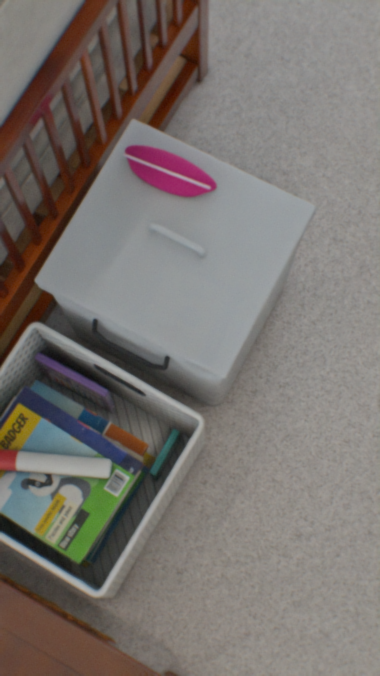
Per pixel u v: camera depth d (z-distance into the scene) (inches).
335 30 86.77
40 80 56.28
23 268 68.17
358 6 87.40
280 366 78.53
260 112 84.71
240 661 72.48
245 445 76.85
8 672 65.49
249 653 72.62
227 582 74.04
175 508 75.61
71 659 65.62
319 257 81.00
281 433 77.06
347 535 74.83
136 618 73.44
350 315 79.59
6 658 65.73
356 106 84.71
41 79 56.29
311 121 84.39
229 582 74.04
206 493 75.88
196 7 74.17
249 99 85.07
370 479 75.96
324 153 83.55
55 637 66.02
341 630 72.96
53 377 76.14
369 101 84.82
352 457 76.45
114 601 73.80
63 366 71.68
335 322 79.46
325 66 85.82
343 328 79.31
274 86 85.37
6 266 72.95
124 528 75.03
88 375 76.60
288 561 74.38
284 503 75.57
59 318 79.94
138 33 70.12
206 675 72.26
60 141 62.79
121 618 73.46
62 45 56.87
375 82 85.31
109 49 62.77
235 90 85.33
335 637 72.83
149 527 70.41
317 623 73.12
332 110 84.64
